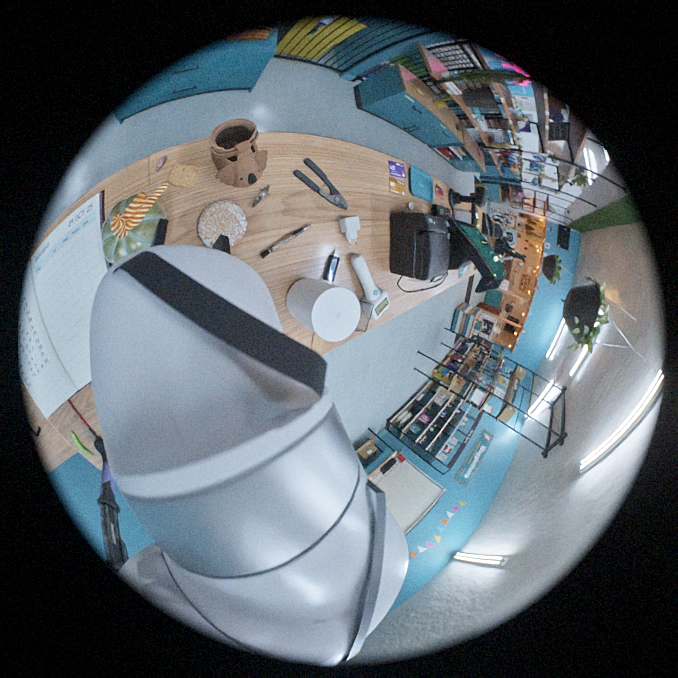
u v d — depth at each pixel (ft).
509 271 13.543
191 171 0.474
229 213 0.738
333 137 2.892
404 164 1.296
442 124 2.527
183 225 0.627
